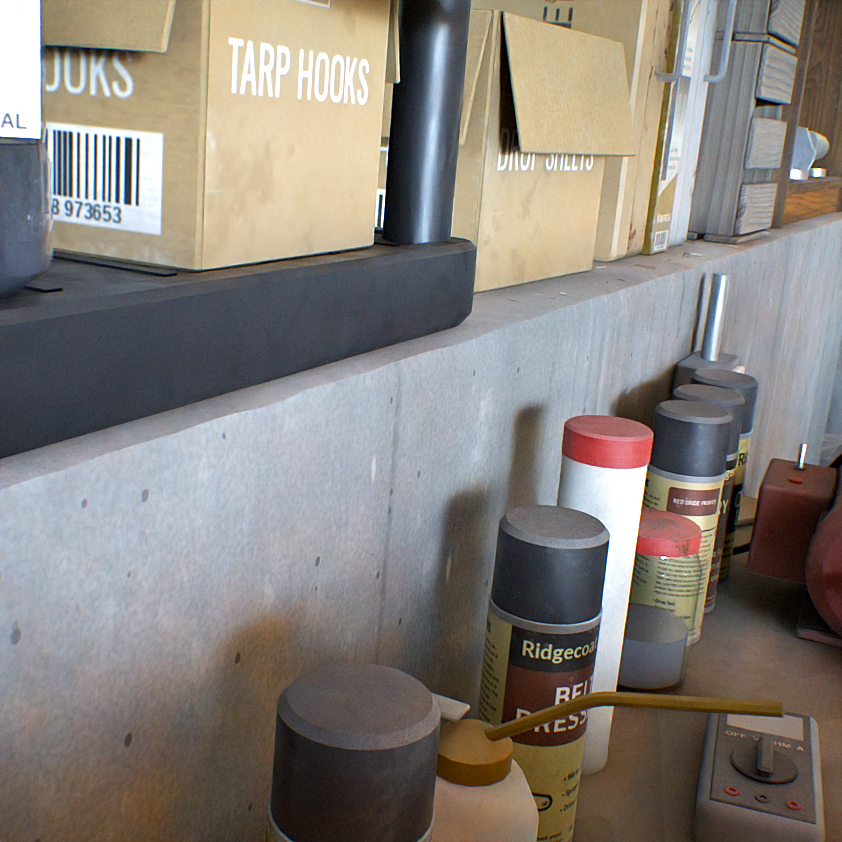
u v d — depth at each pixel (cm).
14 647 39.7
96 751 44.9
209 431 47.8
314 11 55.6
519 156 87.6
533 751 65.6
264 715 56.2
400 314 63.2
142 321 44.0
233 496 50.1
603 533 64.3
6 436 38.9
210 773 52.7
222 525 49.8
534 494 86.3
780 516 101.6
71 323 40.6
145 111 50.4
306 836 42.6
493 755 55.2
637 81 109.1
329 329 56.7
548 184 93.3
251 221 53.9
